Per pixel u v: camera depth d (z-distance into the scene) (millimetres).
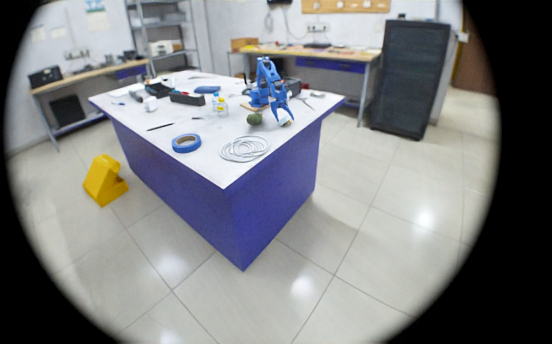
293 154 1113
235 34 3838
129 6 3062
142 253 1235
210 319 913
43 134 2654
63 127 2660
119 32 3076
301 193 1359
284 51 2636
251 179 877
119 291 1023
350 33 2598
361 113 2354
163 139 904
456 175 1601
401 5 2109
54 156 2310
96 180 1602
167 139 902
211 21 4095
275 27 3259
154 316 920
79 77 2352
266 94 1073
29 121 2473
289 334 839
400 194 1506
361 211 1413
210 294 1019
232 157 736
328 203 1503
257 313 930
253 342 820
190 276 1107
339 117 2713
